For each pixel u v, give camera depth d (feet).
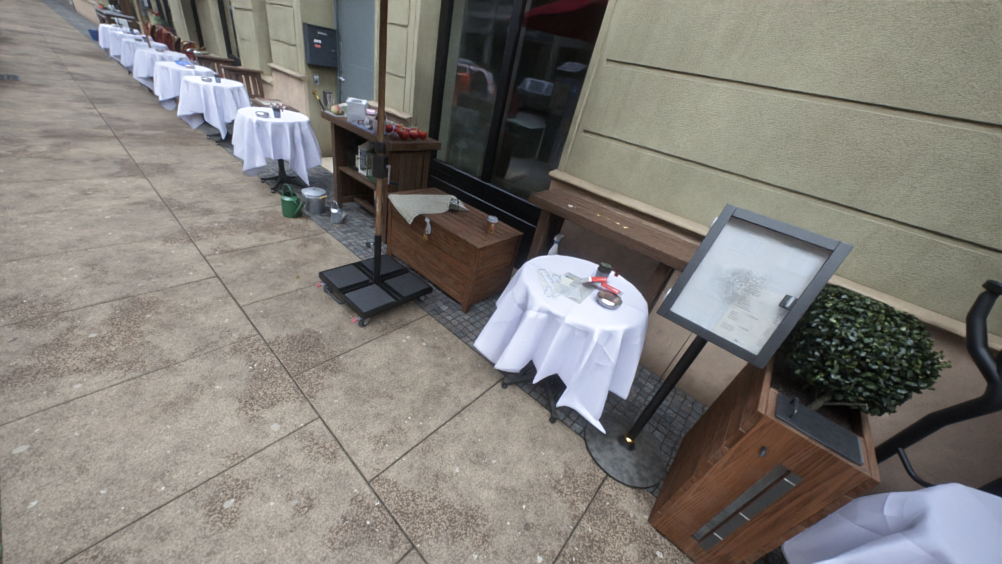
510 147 15.287
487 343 5.849
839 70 4.702
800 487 3.473
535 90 13.714
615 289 5.149
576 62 12.365
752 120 5.442
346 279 7.665
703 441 4.745
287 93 15.461
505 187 14.893
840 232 5.161
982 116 4.082
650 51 6.063
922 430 4.427
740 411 4.034
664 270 5.839
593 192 7.269
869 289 5.099
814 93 4.918
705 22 5.467
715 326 4.036
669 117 6.167
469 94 12.797
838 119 4.840
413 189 10.228
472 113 13.363
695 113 5.900
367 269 8.276
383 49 5.431
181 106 14.013
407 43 9.881
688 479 4.281
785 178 5.388
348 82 14.593
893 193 4.708
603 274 5.522
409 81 10.266
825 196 5.153
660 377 7.648
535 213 9.520
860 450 3.282
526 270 5.513
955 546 2.865
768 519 3.776
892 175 4.667
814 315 3.702
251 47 16.710
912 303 4.894
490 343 5.830
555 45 12.677
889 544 3.112
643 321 4.909
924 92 4.301
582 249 7.999
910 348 3.399
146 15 29.594
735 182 5.817
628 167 6.878
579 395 5.403
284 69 14.775
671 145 6.275
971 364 4.643
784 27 4.921
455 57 10.722
